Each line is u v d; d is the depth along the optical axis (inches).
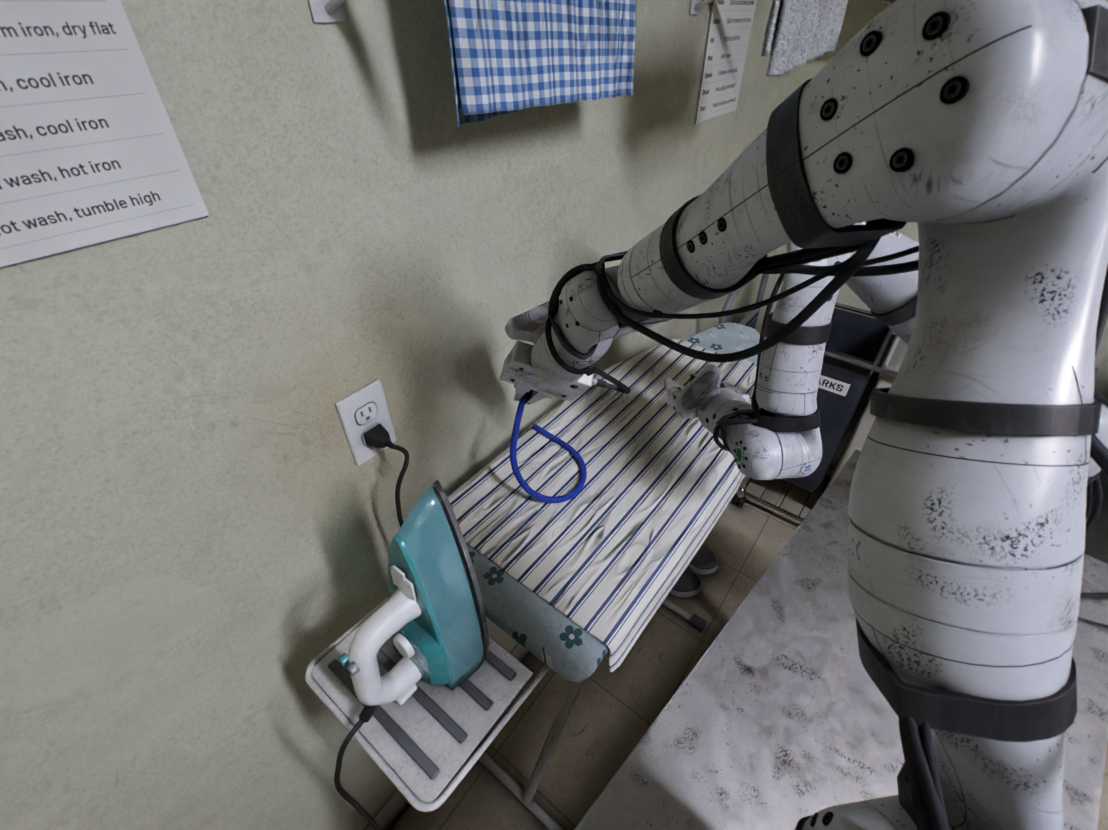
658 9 35.08
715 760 23.04
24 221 14.56
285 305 21.79
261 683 28.85
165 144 16.43
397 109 22.55
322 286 22.83
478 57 19.34
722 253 12.44
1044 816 9.64
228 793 30.02
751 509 77.99
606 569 29.30
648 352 47.36
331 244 22.43
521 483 32.00
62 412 17.04
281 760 32.75
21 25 13.21
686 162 47.22
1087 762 22.87
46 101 14.04
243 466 23.01
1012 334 8.96
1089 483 23.91
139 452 19.37
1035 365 8.69
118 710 22.58
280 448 24.19
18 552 17.51
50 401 16.68
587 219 37.69
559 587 28.40
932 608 9.02
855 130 8.48
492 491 34.10
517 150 29.34
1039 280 8.81
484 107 20.37
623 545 30.61
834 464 81.59
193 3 15.85
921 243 10.78
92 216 15.67
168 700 24.42
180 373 19.49
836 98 8.75
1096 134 7.69
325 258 22.45
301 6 18.18
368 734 23.20
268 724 30.55
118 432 18.57
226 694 27.12
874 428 10.64
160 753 25.18
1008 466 8.44
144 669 22.84
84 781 22.54
